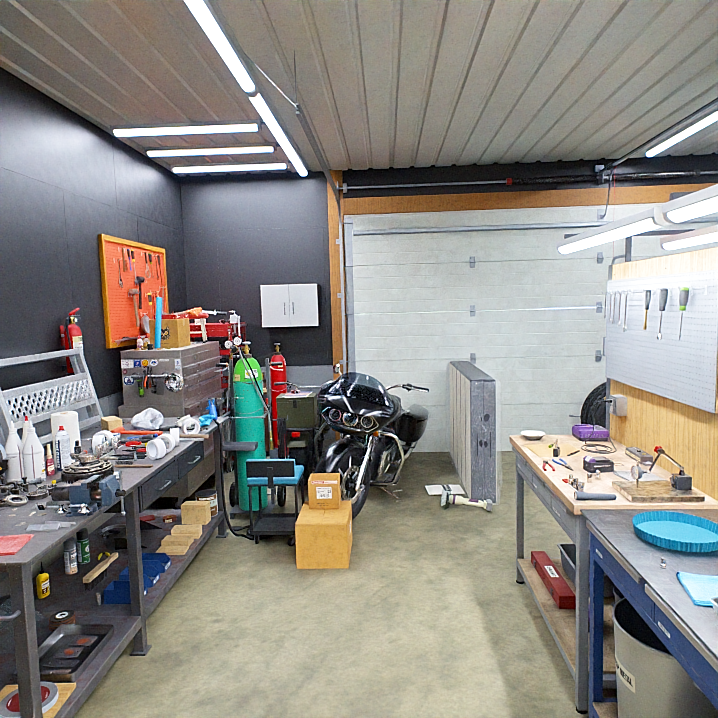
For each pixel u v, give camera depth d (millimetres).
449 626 3053
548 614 2852
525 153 5955
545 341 6377
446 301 6389
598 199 6242
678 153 6102
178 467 3400
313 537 3741
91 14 2914
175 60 3465
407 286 6393
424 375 6485
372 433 4519
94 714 2476
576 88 4114
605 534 1990
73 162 4281
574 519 2374
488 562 3782
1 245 3461
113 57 3407
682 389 2493
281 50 3403
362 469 4434
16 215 3608
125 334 5001
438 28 3187
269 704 2499
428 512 4704
